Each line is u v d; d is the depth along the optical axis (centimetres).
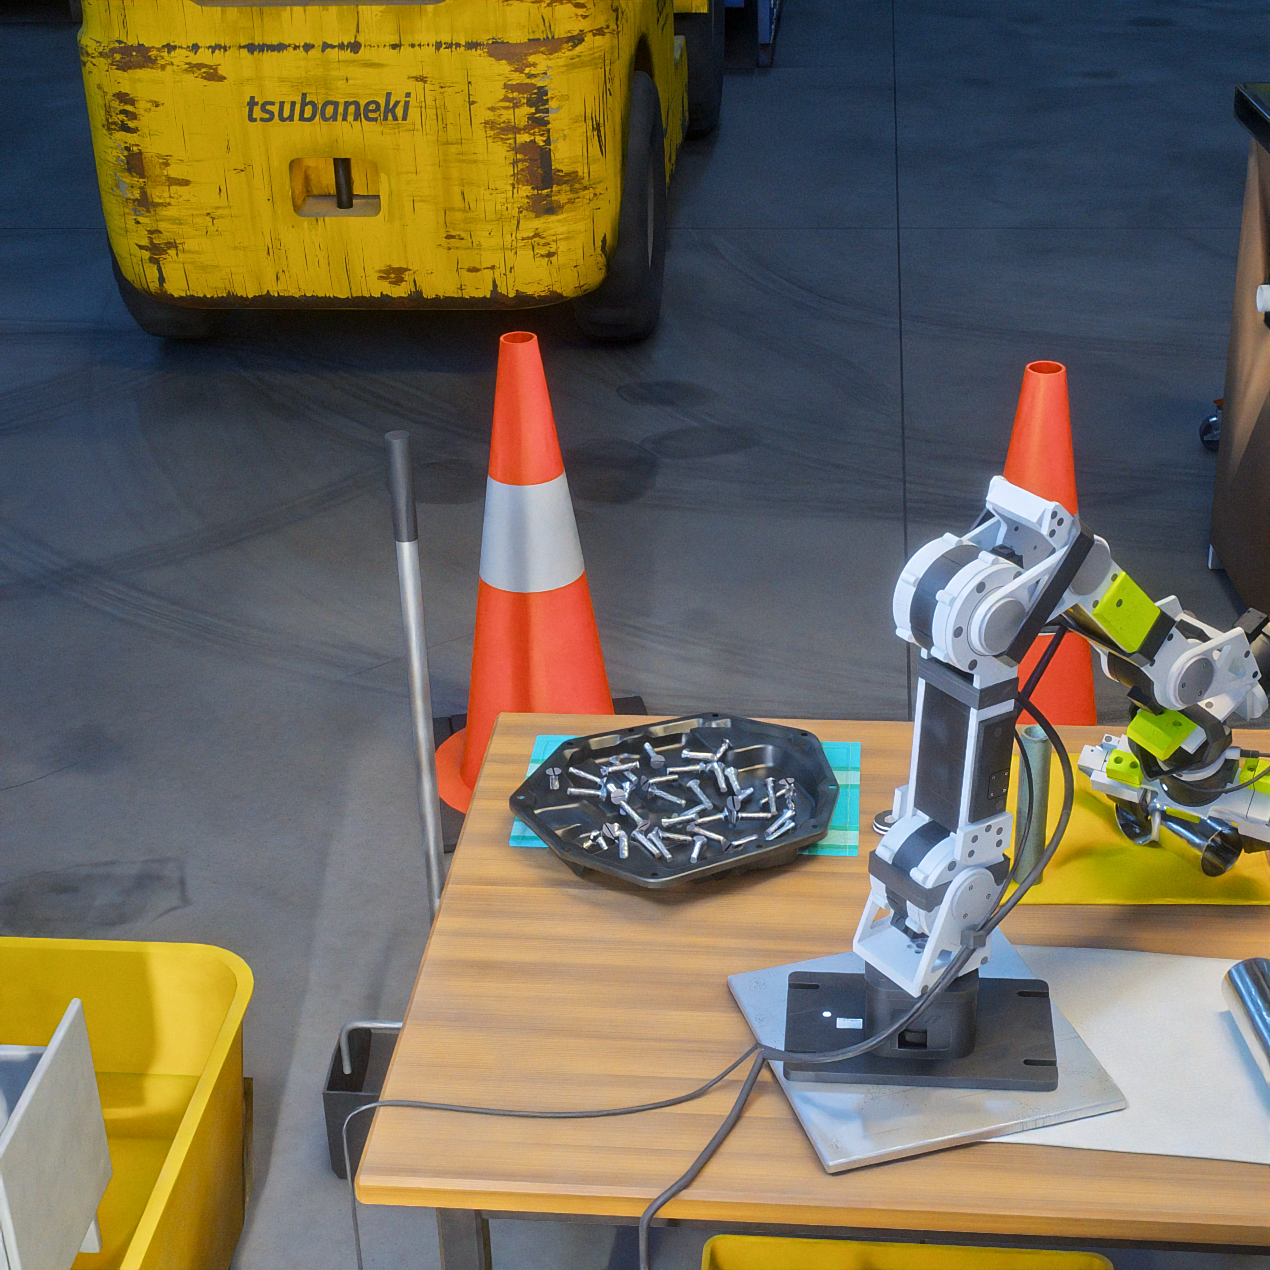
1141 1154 163.1
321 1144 259.8
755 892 194.7
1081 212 569.4
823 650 363.8
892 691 351.0
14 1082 191.6
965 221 565.8
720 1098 170.3
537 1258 242.0
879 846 167.0
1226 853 195.5
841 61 721.3
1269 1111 166.5
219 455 445.2
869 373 473.7
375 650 368.9
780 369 477.5
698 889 195.4
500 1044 177.0
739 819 202.7
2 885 310.1
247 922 300.3
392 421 458.3
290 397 472.2
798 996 177.5
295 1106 266.0
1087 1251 240.3
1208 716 175.2
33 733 348.0
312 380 480.7
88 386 481.9
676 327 502.9
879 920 172.2
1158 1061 172.1
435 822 237.3
